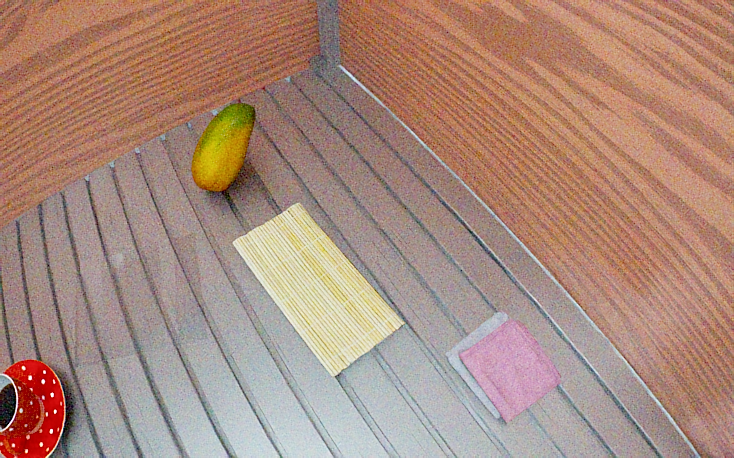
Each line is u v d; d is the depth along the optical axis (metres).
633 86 0.322
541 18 0.372
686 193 0.320
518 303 0.544
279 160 0.680
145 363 0.508
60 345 0.503
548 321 0.539
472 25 0.462
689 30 0.246
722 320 0.328
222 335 0.521
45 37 0.458
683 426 0.426
